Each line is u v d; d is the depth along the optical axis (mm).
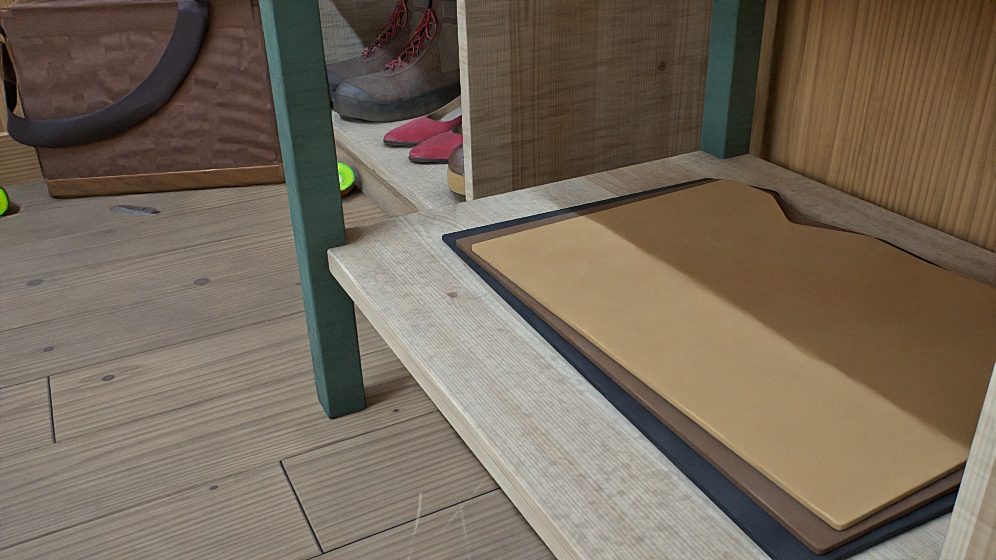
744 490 470
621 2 949
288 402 889
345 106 1398
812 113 948
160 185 1425
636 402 550
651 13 973
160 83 1340
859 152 904
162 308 1076
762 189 867
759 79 1008
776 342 590
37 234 1295
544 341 628
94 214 1360
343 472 788
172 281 1143
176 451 822
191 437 841
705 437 508
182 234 1280
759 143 1033
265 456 812
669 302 644
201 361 964
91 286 1137
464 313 669
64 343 1007
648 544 447
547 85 948
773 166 940
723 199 821
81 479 789
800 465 476
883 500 450
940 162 822
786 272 683
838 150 928
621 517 465
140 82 1342
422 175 1188
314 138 734
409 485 769
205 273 1162
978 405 521
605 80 981
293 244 1238
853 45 879
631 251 725
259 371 943
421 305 682
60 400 904
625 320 623
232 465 801
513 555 692
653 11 973
